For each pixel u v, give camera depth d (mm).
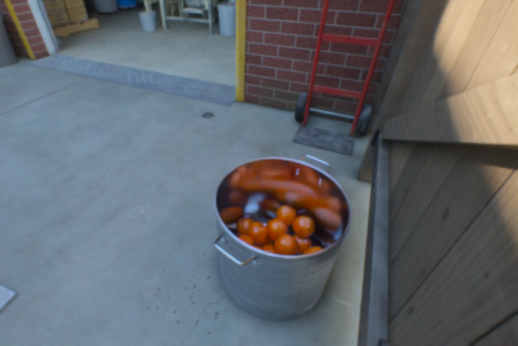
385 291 631
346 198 800
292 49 1753
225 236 727
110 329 845
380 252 713
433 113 543
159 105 2081
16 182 1384
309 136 1718
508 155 334
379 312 594
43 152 1591
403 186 747
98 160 1530
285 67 1837
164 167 1481
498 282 291
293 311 835
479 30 528
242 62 1941
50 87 2357
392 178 901
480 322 301
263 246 1006
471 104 386
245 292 815
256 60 1896
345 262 1027
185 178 1409
